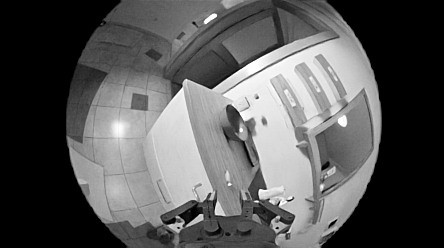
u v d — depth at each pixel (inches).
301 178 14.27
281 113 18.30
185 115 11.24
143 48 38.77
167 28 50.96
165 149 14.35
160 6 22.58
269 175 18.63
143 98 34.91
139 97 33.01
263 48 50.47
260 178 16.23
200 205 3.55
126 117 25.18
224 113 11.57
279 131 18.40
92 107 9.70
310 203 10.71
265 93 20.27
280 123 18.36
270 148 19.22
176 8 33.30
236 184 10.02
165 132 14.29
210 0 35.16
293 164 15.97
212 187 8.15
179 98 12.26
